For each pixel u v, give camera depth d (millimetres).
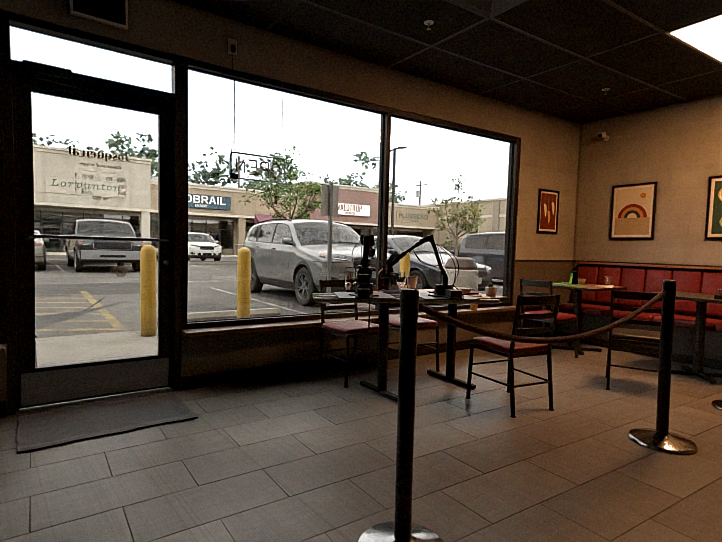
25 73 3024
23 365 3115
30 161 3075
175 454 2514
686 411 3462
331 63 4161
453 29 3697
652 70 4468
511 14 3455
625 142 5863
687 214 5326
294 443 2678
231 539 1812
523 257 5817
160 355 3576
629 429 3064
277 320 4028
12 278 3004
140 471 2327
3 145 2946
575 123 6251
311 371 4205
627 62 4288
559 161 6110
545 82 4804
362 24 3651
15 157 3016
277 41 3871
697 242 5251
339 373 4163
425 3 3322
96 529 1868
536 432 2951
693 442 2838
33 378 3148
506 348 3231
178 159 3507
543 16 3478
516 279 5766
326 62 4133
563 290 6326
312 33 3827
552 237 6124
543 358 4987
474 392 3724
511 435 2887
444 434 2866
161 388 3608
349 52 4173
